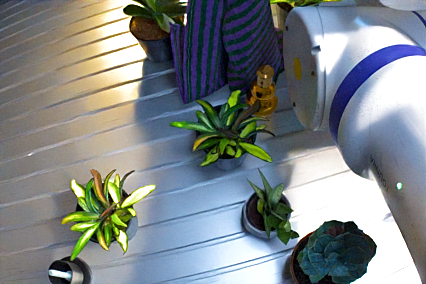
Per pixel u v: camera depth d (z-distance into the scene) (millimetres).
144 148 650
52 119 692
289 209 478
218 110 583
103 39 788
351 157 319
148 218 592
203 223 584
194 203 600
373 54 291
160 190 613
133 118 679
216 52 616
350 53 314
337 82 320
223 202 598
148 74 723
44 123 689
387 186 263
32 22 843
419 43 331
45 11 866
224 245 565
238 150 502
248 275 541
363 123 288
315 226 569
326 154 624
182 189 624
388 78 266
